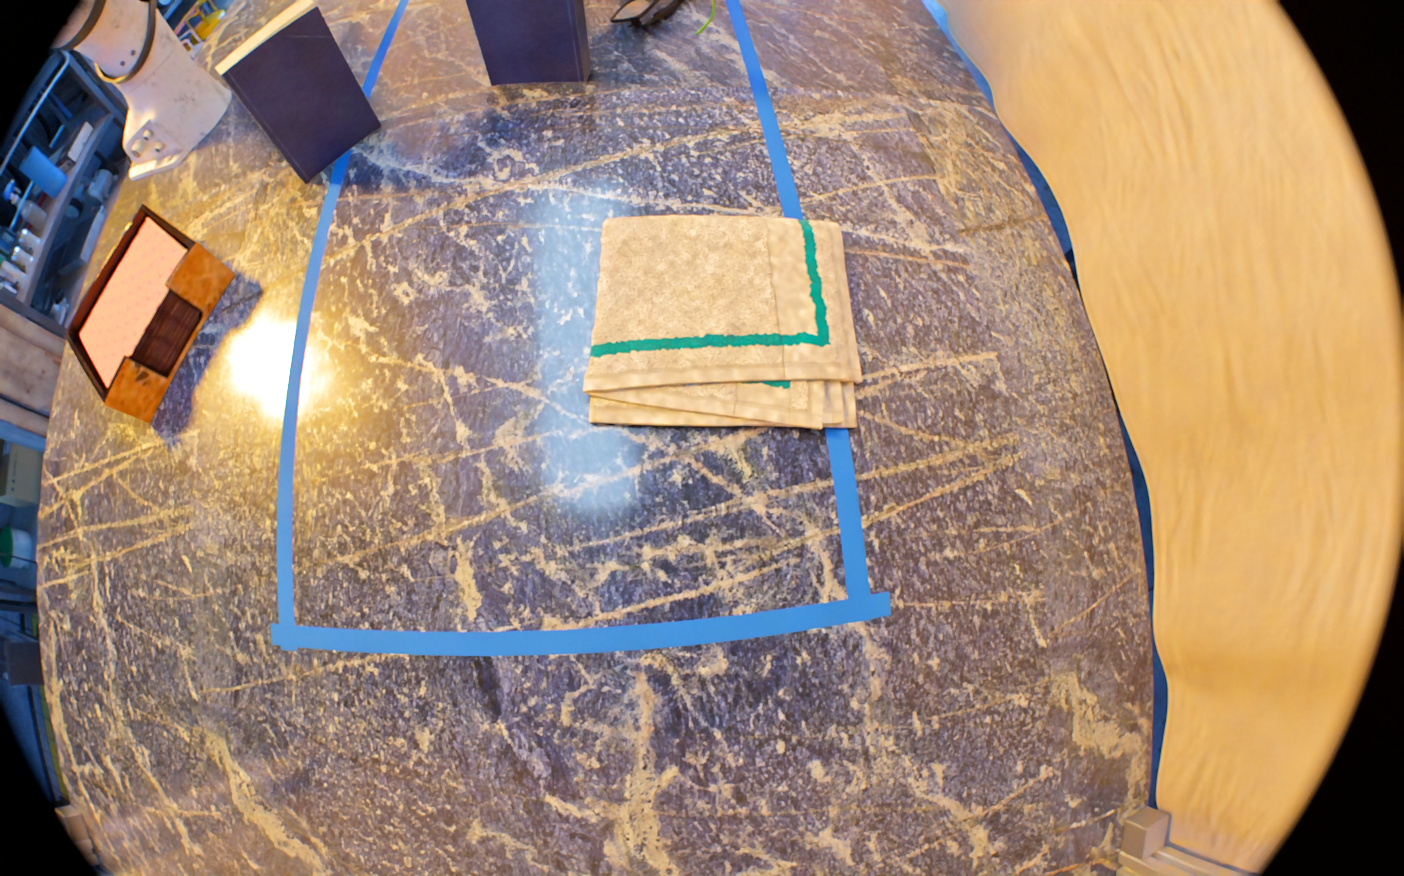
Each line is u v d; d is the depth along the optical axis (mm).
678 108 487
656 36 524
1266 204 206
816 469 392
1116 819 305
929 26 563
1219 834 211
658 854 311
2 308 576
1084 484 393
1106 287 409
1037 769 326
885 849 312
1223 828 208
